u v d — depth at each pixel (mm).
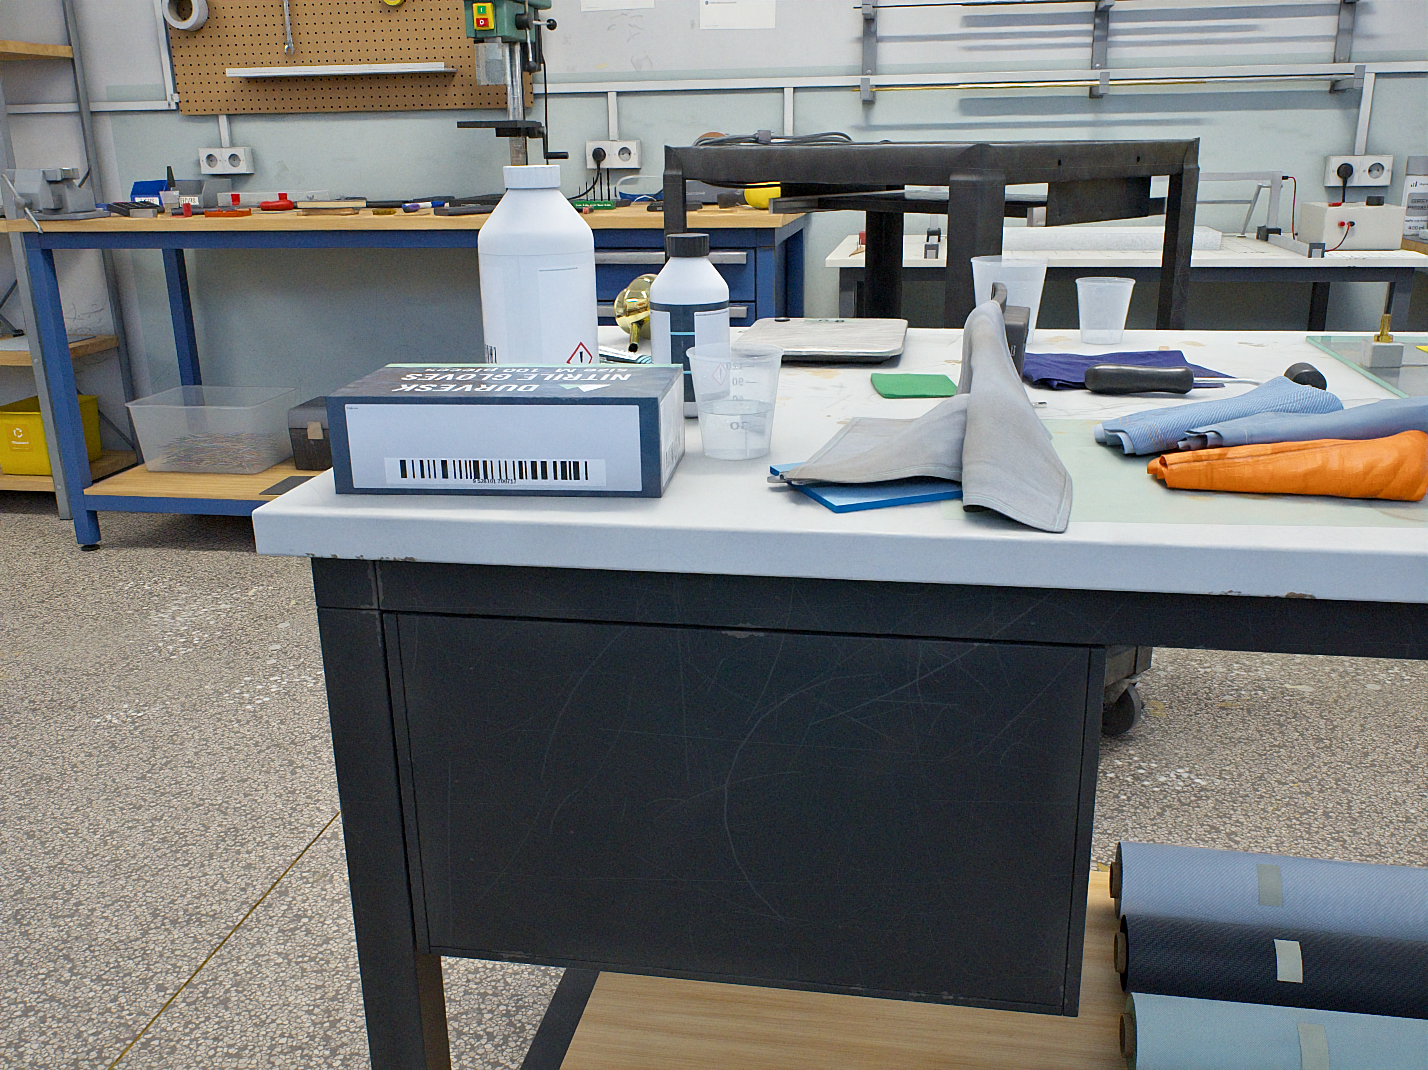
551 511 785
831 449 914
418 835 886
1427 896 1410
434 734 858
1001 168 1713
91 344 3916
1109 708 2340
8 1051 1595
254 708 2547
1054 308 3569
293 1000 1679
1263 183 3381
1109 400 1072
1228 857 1473
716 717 818
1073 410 1037
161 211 3440
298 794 2208
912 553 731
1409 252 2826
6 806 2186
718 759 826
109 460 4059
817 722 806
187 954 1779
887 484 811
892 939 844
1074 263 2838
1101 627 756
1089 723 775
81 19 3806
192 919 1858
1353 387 1106
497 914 893
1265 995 1327
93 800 2201
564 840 865
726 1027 1345
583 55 3585
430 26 3613
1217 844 2003
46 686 2668
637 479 807
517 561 776
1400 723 2393
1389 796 2135
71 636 2937
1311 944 1332
